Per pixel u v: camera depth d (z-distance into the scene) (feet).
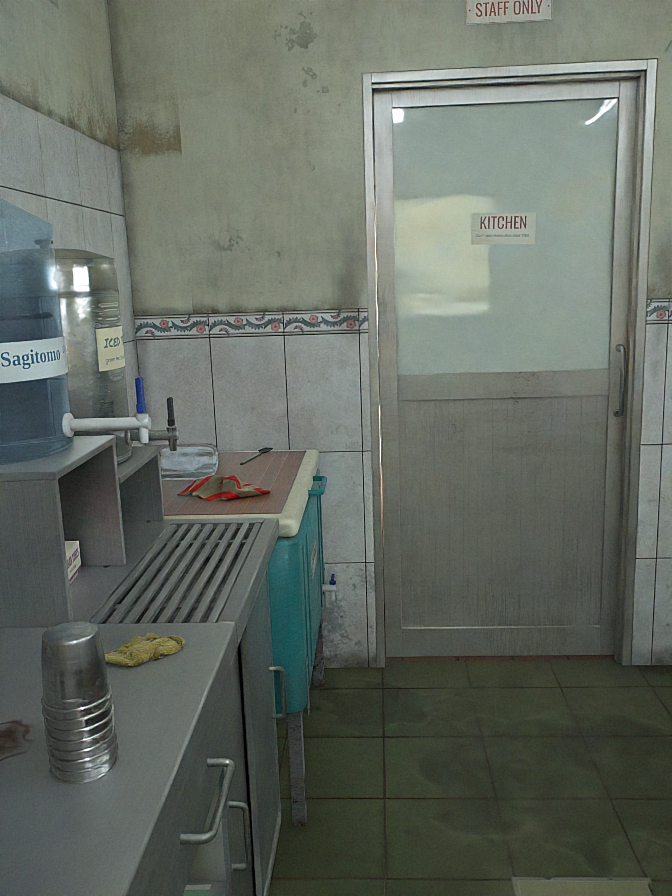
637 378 8.757
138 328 8.896
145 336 8.910
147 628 4.106
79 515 4.981
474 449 9.246
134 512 5.956
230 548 5.309
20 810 2.706
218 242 8.673
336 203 8.530
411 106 8.488
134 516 5.962
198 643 3.915
